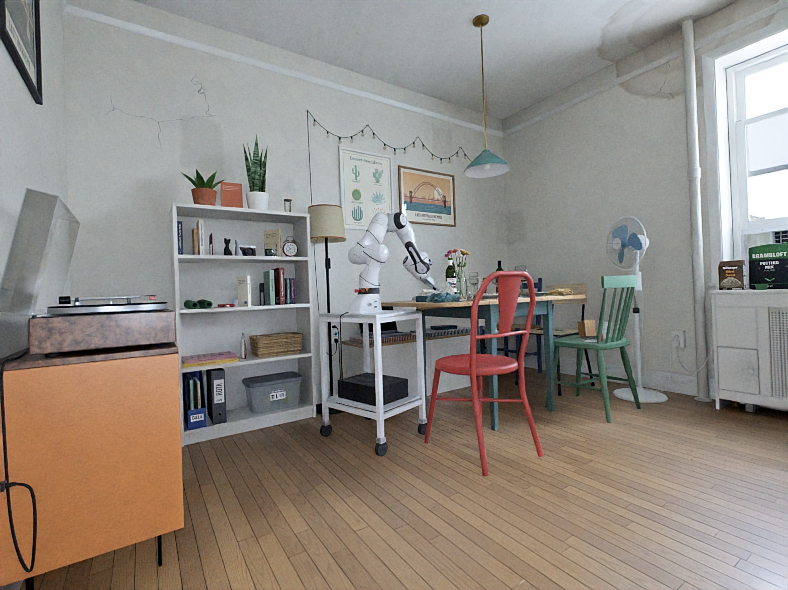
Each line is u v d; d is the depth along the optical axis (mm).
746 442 1901
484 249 3875
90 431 987
